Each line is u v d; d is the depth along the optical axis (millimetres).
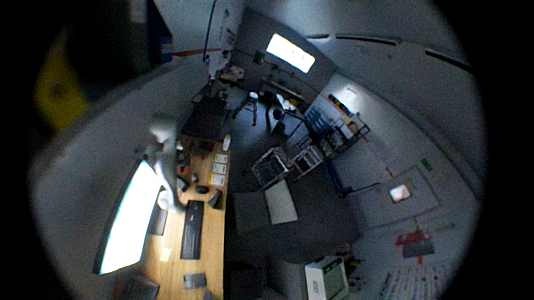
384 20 448
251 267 863
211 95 1521
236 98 3694
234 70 3058
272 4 1481
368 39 860
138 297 212
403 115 1510
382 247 991
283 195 1049
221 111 1142
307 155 3223
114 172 361
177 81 835
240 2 1445
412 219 1044
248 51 3233
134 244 314
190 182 842
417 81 703
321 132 3755
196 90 1433
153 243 467
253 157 2294
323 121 3718
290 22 2079
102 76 144
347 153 3048
